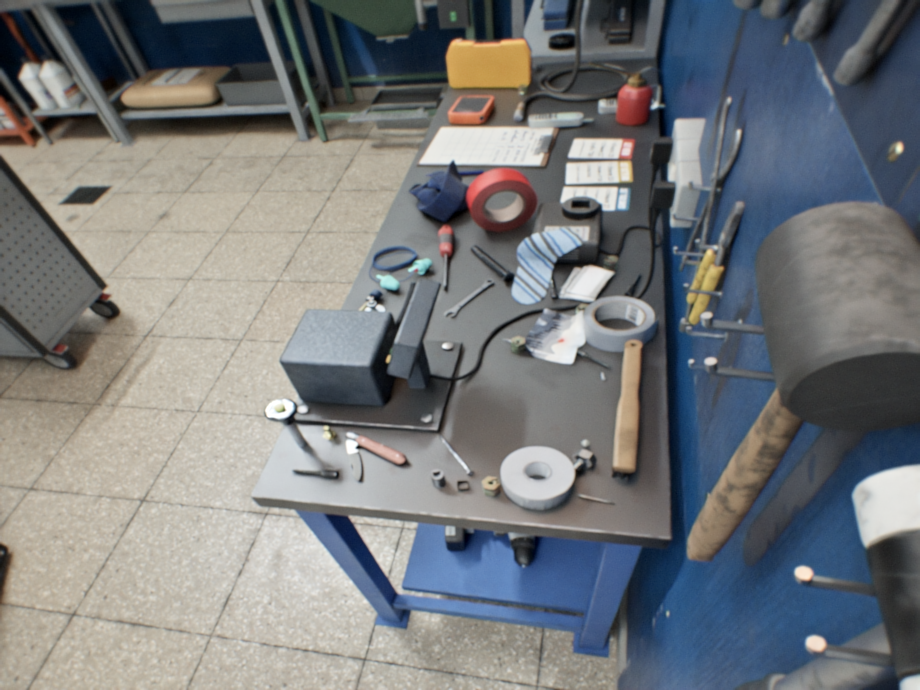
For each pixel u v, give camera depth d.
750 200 0.569
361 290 1.224
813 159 0.412
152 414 2.140
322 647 1.527
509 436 0.938
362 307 1.169
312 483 0.922
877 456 0.289
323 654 1.515
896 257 0.235
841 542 0.318
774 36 0.540
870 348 0.211
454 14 2.690
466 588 1.416
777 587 0.405
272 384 2.172
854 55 0.324
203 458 1.980
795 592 0.373
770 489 0.437
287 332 2.353
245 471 1.924
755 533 0.461
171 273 2.717
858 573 0.297
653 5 1.752
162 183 3.311
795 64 0.471
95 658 1.575
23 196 2.042
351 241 2.723
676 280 1.131
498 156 1.516
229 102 3.454
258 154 3.413
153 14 3.525
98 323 2.531
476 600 1.562
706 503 0.430
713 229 0.731
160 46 3.683
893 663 0.182
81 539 1.824
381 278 1.207
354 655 1.505
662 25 1.996
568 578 1.404
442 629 1.523
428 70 3.541
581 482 0.870
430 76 3.499
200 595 1.659
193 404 2.150
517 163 1.482
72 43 3.218
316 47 3.447
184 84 3.448
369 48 3.489
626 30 1.875
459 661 1.467
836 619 0.315
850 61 0.326
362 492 0.901
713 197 0.710
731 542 0.525
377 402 0.981
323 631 1.553
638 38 1.932
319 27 3.435
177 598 1.661
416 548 1.498
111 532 1.829
